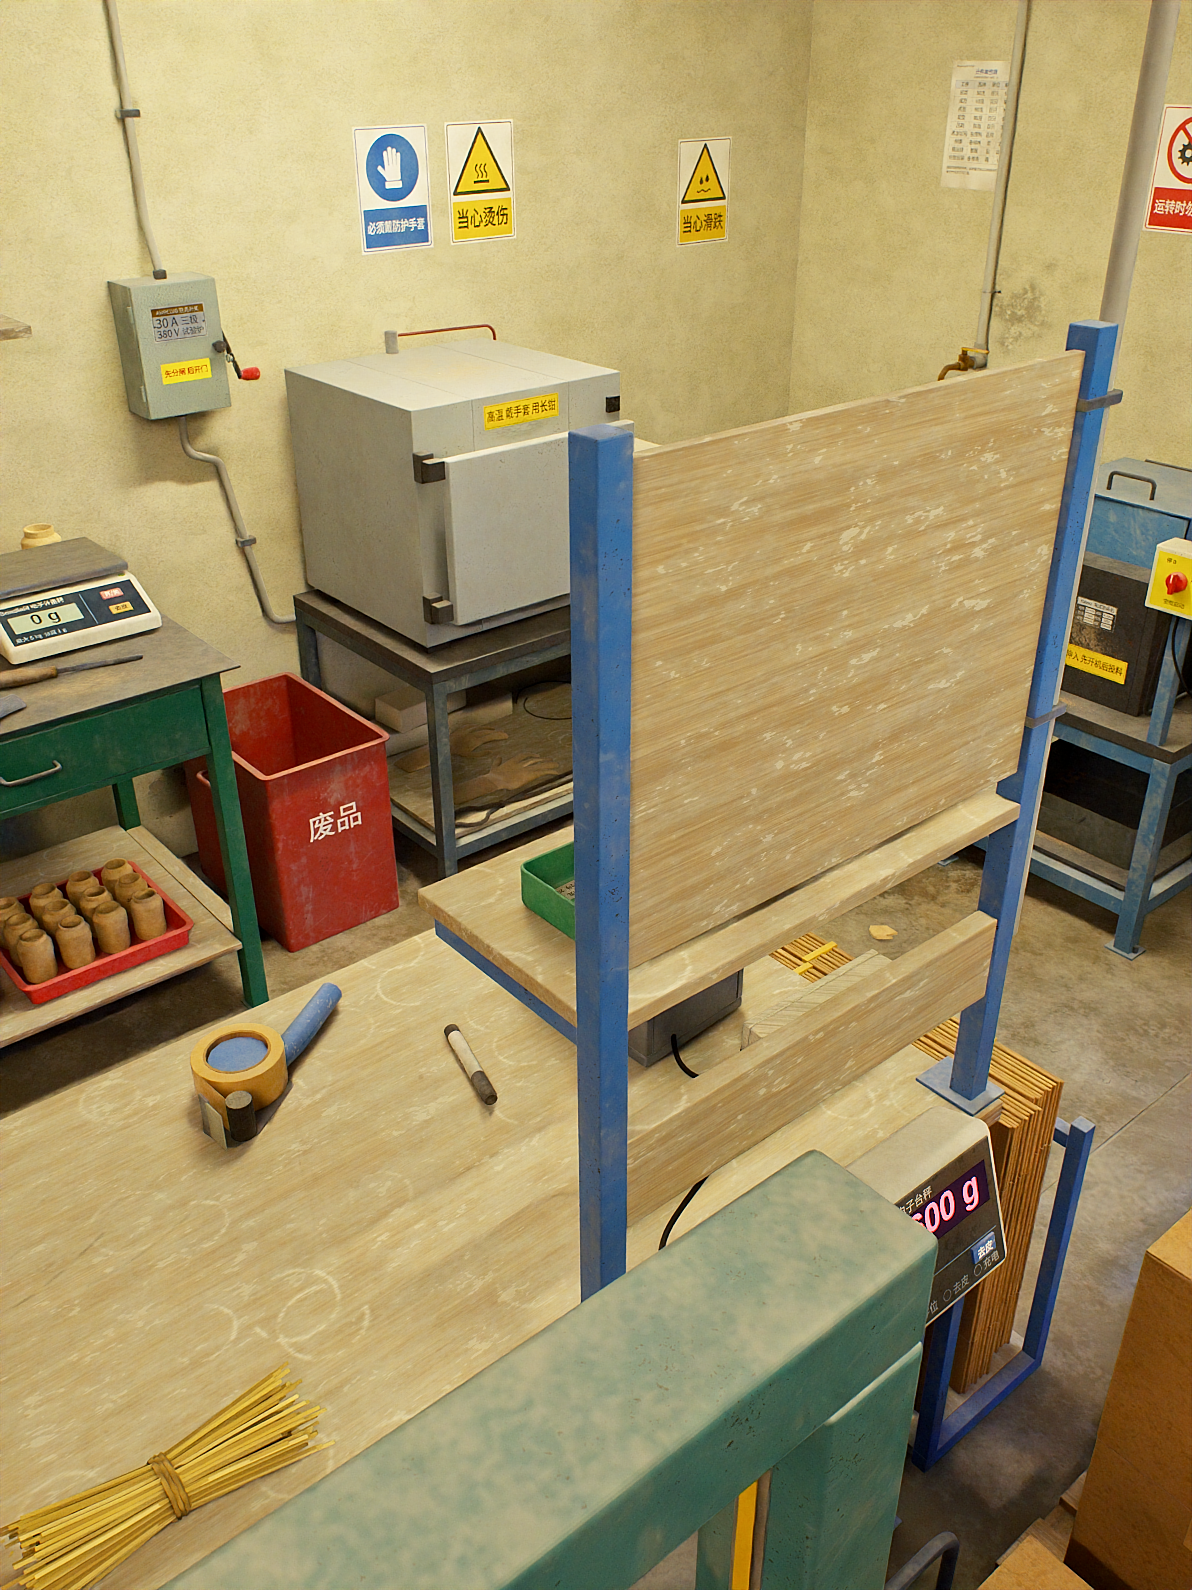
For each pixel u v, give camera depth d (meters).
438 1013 1.683
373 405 2.868
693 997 1.600
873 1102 1.538
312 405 3.071
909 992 1.351
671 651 0.953
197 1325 1.278
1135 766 2.923
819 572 1.025
